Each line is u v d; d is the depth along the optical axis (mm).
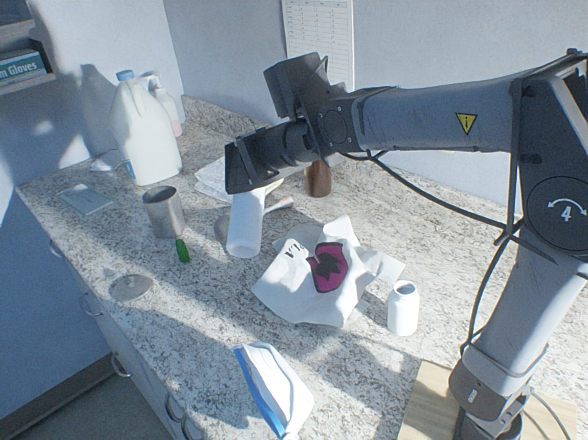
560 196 280
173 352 713
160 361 700
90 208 1137
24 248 1397
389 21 812
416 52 799
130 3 1335
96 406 1688
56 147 1349
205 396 639
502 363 407
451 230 900
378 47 857
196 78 1457
